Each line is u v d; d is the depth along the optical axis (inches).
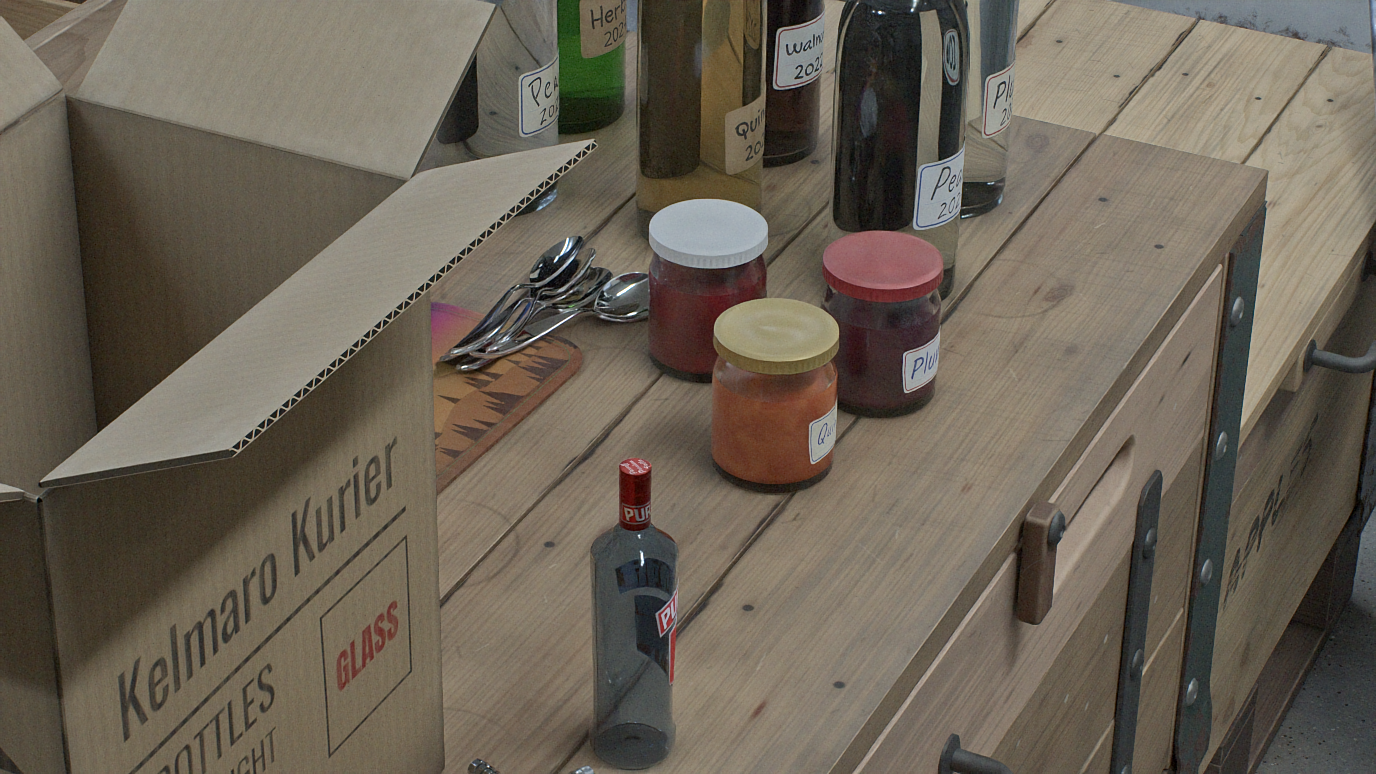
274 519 50.39
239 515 49.31
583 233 76.20
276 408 43.15
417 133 52.77
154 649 47.90
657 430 68.71
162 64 54.70
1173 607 81.81
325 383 50.84
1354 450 115.47
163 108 54.23
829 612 63.04
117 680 47.14
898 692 61.48
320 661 53.00
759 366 65.03
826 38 113.23
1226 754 108.05
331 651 53.27
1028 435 68.75
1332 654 120.04
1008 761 70.45
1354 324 109.67
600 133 80.71
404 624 55.51
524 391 69.81
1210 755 104.96
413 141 52.71
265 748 51.98
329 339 45.22
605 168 79.08
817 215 77.43
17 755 46.89
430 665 56.88
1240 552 101.48
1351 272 100.60
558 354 71.17
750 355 65.03
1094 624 74.59
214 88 54.19
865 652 61.92
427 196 50.51
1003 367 71.17
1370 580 124.25
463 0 53.89
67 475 43.89
